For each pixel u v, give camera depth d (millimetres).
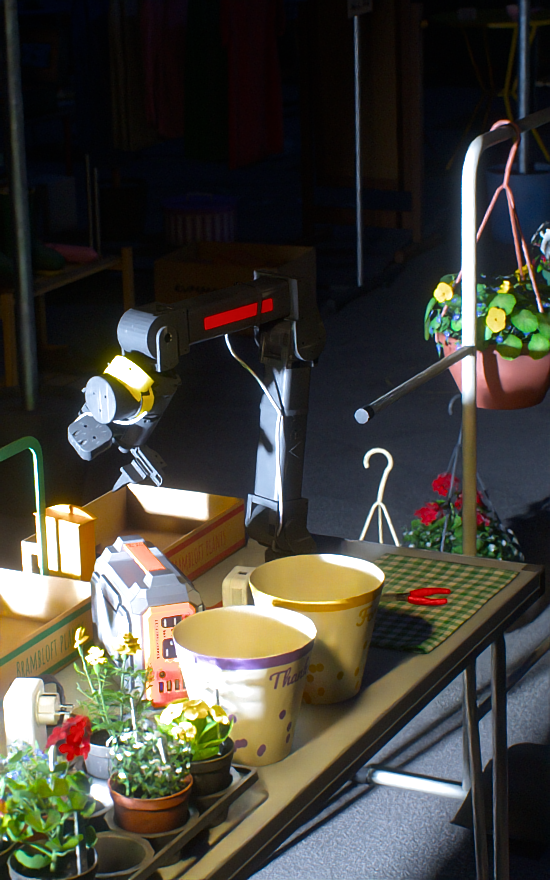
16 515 5713
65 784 2155
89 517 3028
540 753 3985
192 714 2412
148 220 9570
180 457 6180
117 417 2792
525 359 3850
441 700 4494
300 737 2663
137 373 2795
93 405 2811
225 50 8021
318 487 5876
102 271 8465
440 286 3903
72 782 2186
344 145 8755
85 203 10012
